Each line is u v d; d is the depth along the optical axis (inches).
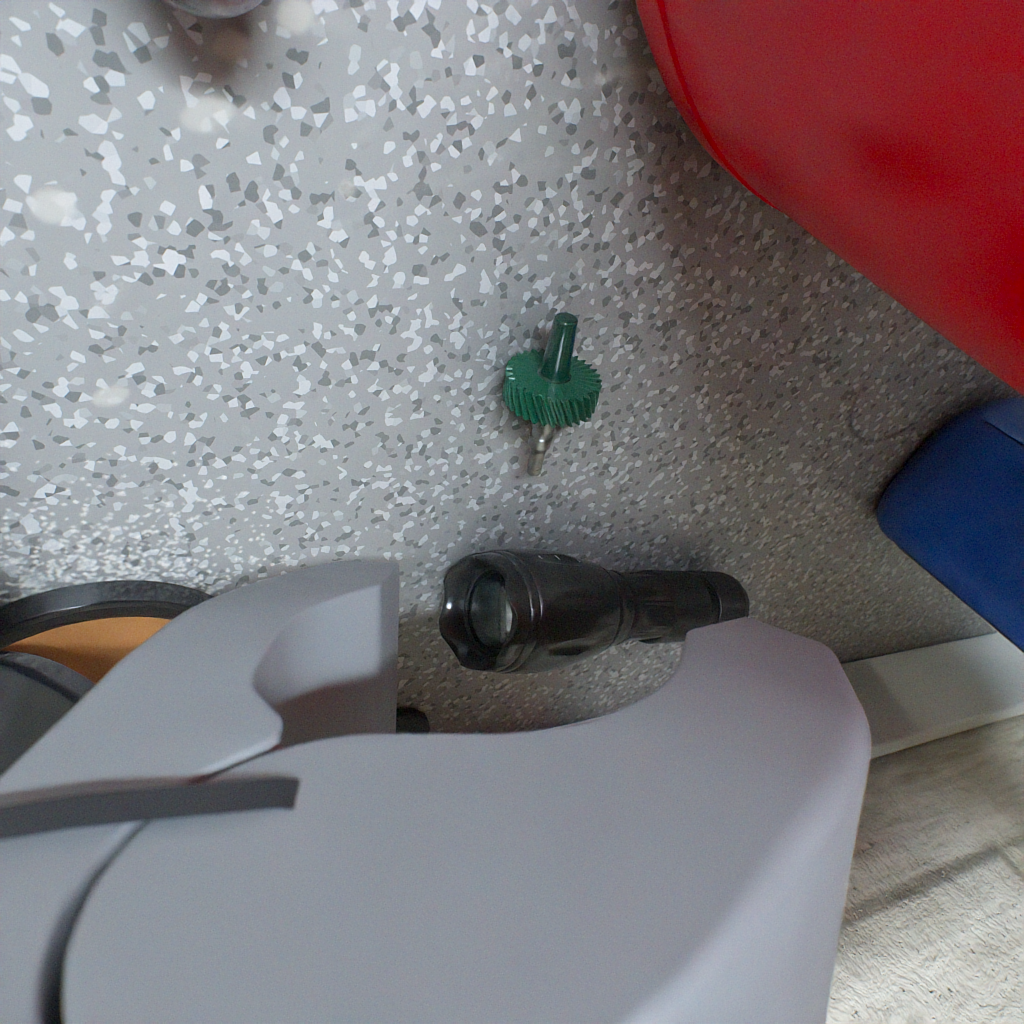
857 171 4.85
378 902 2.67
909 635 19.19
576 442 9.63
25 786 3.16
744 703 4.05
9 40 5.10
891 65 4.12
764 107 5.43
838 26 4.34
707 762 3.48
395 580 6.43
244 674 3.97
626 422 9.80
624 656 13.71
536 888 2.76
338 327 7.22
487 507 9.67
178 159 5.84
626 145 7.35
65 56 5.24
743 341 9.80
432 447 8.64
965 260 4.42
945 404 12.92
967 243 4.31
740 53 5.33
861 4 4.13
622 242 8.02
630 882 2.81
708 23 5.51
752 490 12.09
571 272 7.97
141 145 5.70
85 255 5.98
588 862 2.88
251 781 3.16
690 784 3.33
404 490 8.87
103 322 6.33
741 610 12.33
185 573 8.27
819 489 12.95
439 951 2.51
